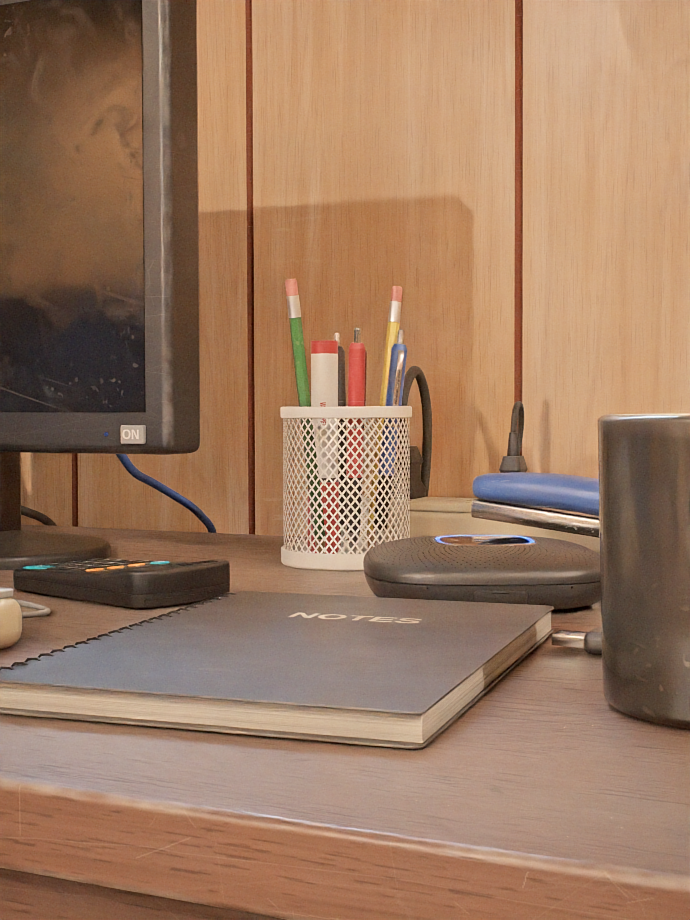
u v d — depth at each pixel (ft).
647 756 1.229
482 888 0.975
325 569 2.600
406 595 2.032
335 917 1.027
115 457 3.776
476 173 3.290
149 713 1.349
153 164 2.534
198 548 3.006
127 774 1.176
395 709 1.252
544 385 3.236
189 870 1.082
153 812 1.095
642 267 3.125
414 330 3.375
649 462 1.321
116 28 2.555
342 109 3.438
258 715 1.309
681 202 3.082
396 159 3.379
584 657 1.707
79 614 2.070
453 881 0.985
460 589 2.006
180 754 1.242
